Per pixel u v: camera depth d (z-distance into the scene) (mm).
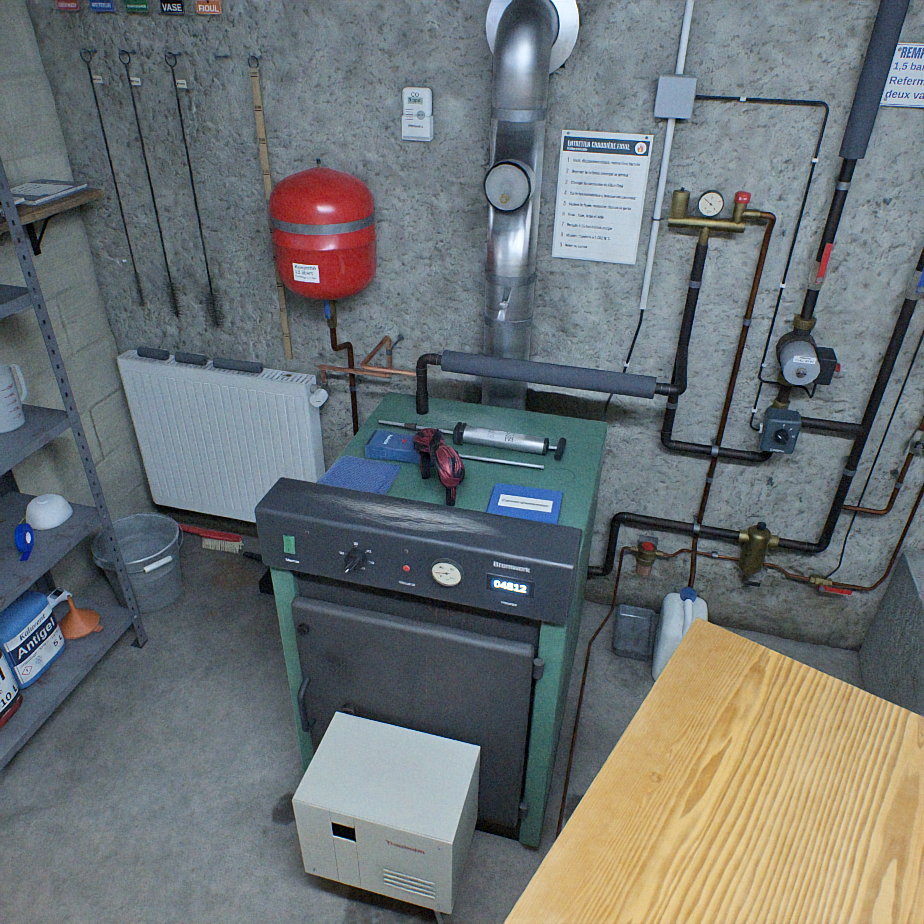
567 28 1717
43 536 2041
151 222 2294
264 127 1985
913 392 1955
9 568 1930
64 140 2229
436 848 1422
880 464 2083
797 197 1793
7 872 1810
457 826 1430
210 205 2208
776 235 1848
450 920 1733
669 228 1906
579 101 1803
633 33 1701
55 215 2107
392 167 2006
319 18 1857
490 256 1904
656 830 894
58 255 2277
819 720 1031
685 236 1908
